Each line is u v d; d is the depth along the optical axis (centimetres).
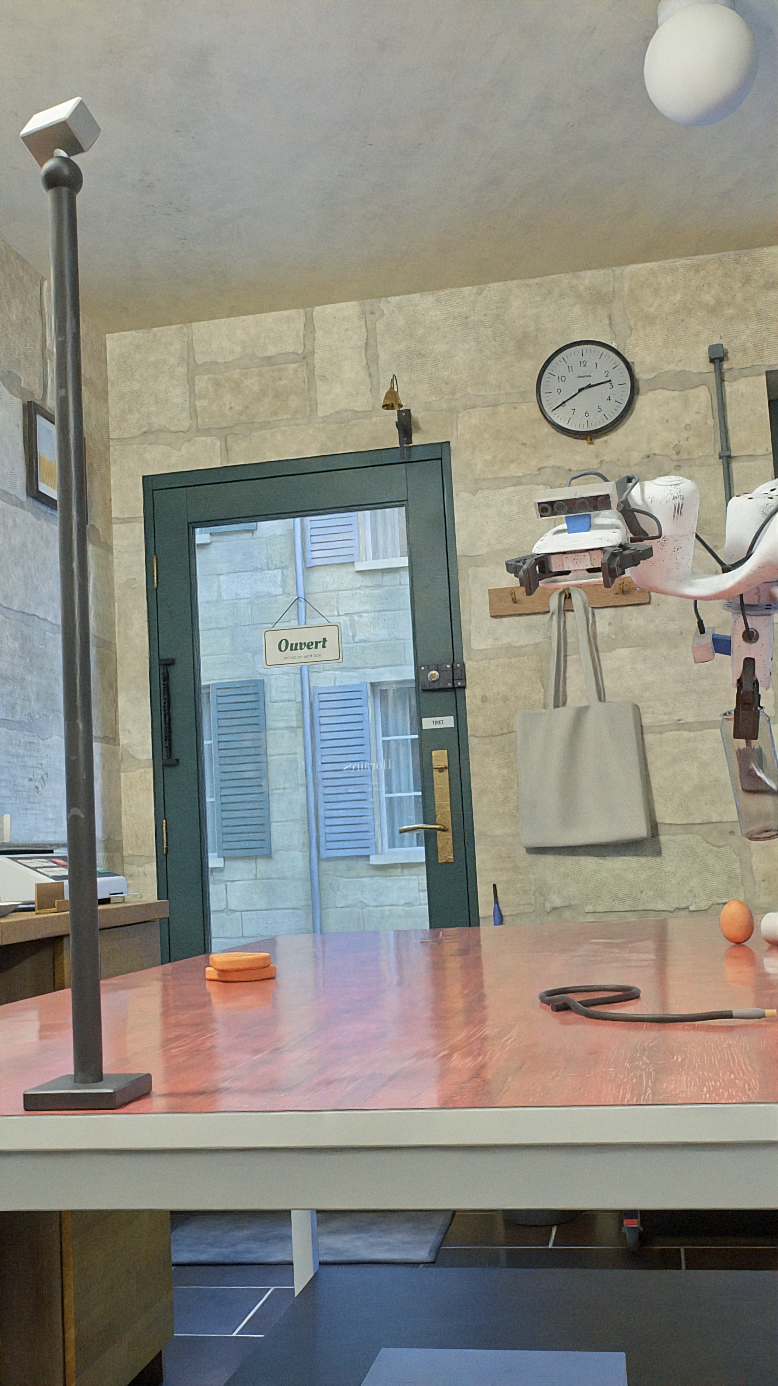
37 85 283.1
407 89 292.3
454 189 337.7
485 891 377.7
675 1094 74.9
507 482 388.7
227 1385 190.8
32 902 235.3
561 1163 74.3
